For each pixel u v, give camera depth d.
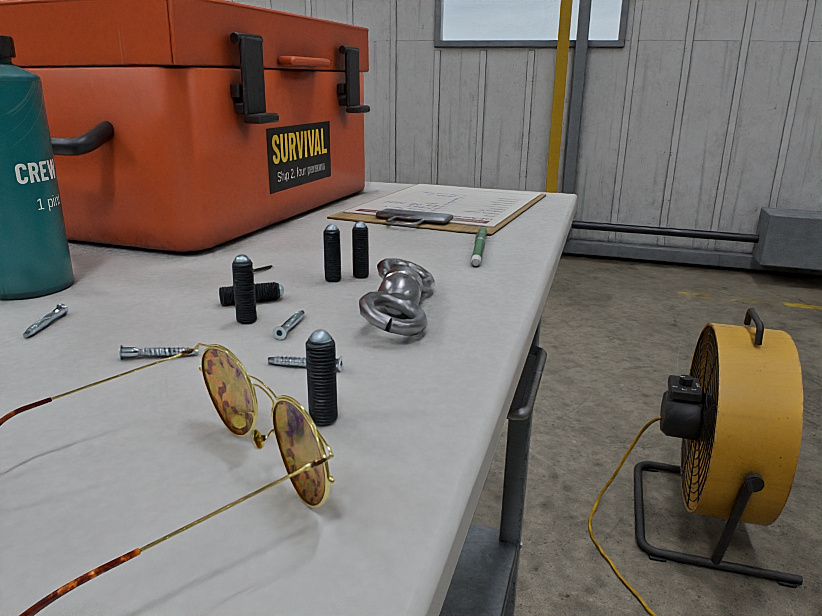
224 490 0.288
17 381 0.389
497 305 0.531
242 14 0.677
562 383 2.446
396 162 4.436
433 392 0.382
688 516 1.696
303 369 0.410
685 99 3.766
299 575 0.239
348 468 0.306
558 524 1.663
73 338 0.454
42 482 0.291
